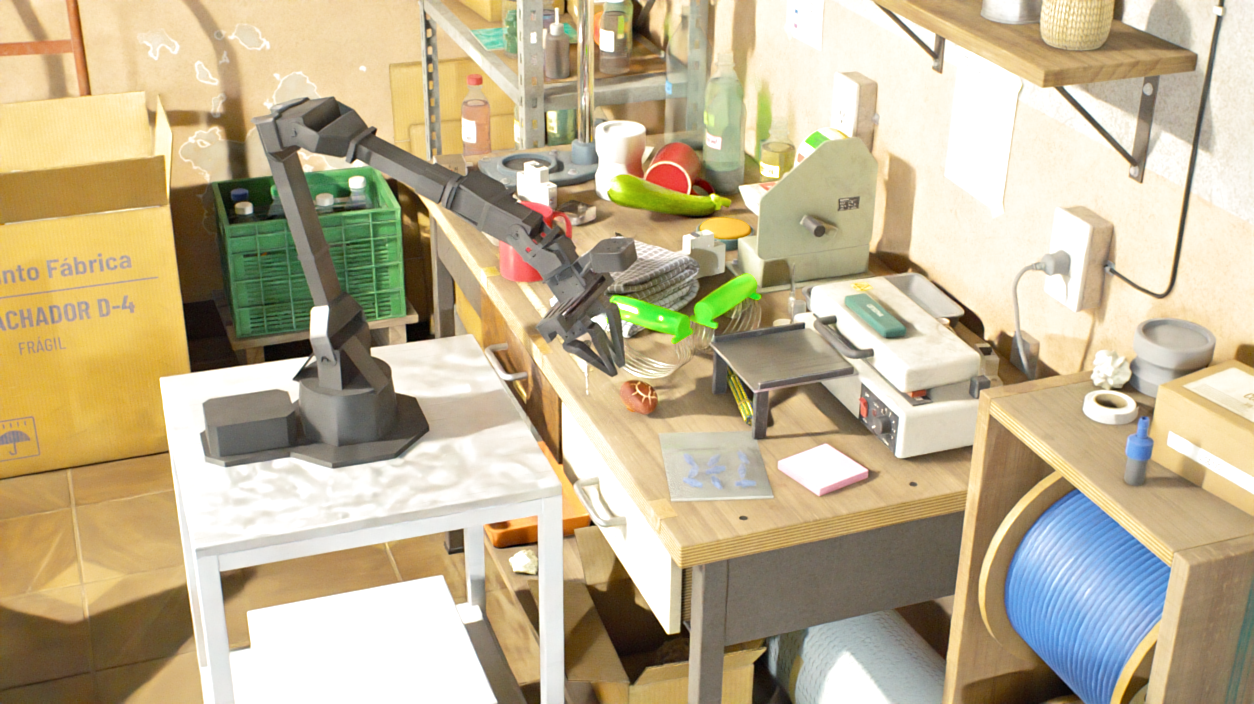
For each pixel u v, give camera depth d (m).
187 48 3.718
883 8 2.200
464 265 2.718
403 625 2.441
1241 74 1.704
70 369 3.366
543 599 2.155
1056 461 1.606
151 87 3.727
